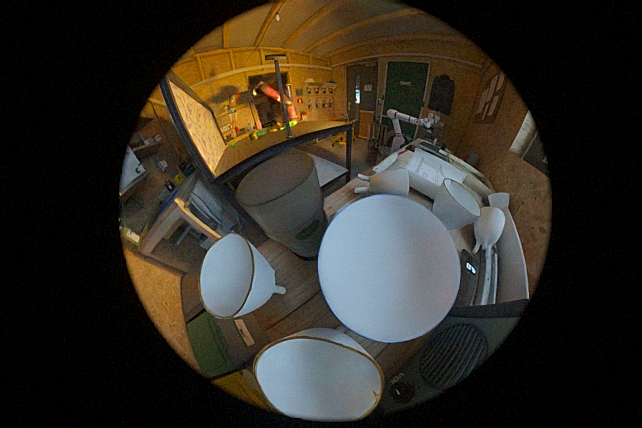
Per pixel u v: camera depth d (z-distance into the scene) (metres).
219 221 0.547
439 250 0.140
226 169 0.461
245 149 0.680
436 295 0.096
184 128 0.153
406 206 0.191
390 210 0.207
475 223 0.171
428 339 0.068
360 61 1.197
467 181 0.325
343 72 1.619
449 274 0.101
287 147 0.672
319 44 0.792
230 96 0.565
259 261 0.096
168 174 0.391
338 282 0.144
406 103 1.351
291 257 0.202
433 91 0.832
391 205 0.201
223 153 0.868
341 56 1.242
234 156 0.613
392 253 0.188
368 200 0.192
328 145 2.578
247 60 0.604
